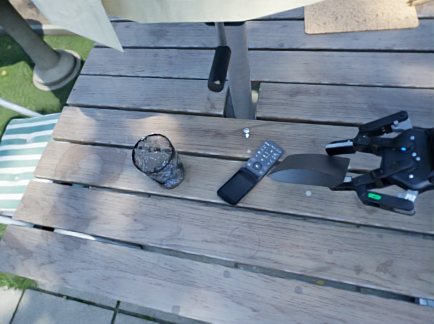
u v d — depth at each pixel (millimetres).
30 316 1227
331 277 444
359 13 654
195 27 732
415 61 580
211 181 546
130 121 641
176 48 723
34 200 597
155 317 1141
